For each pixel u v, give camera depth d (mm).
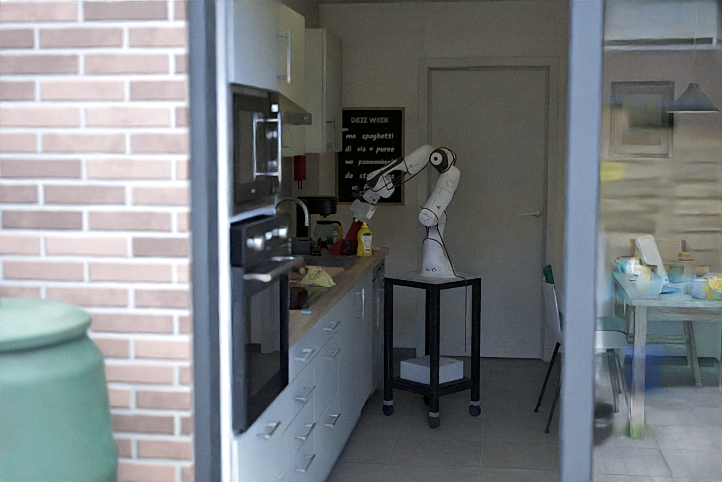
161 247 2510
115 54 2479
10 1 2501
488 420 5925
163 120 2478
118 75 2483
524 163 7410
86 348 2183
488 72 7382
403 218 7509
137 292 2530
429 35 7355
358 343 5414
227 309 2865
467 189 7484
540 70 7331
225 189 2825
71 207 2531
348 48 7442
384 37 7400
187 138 2485
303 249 6070
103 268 2536
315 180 7424
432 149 5858
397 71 7411
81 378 2117
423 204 7466
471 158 7458
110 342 2552
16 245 2561
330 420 4585
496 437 5592
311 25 7182
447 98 7440
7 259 2568
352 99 7474
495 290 7528
